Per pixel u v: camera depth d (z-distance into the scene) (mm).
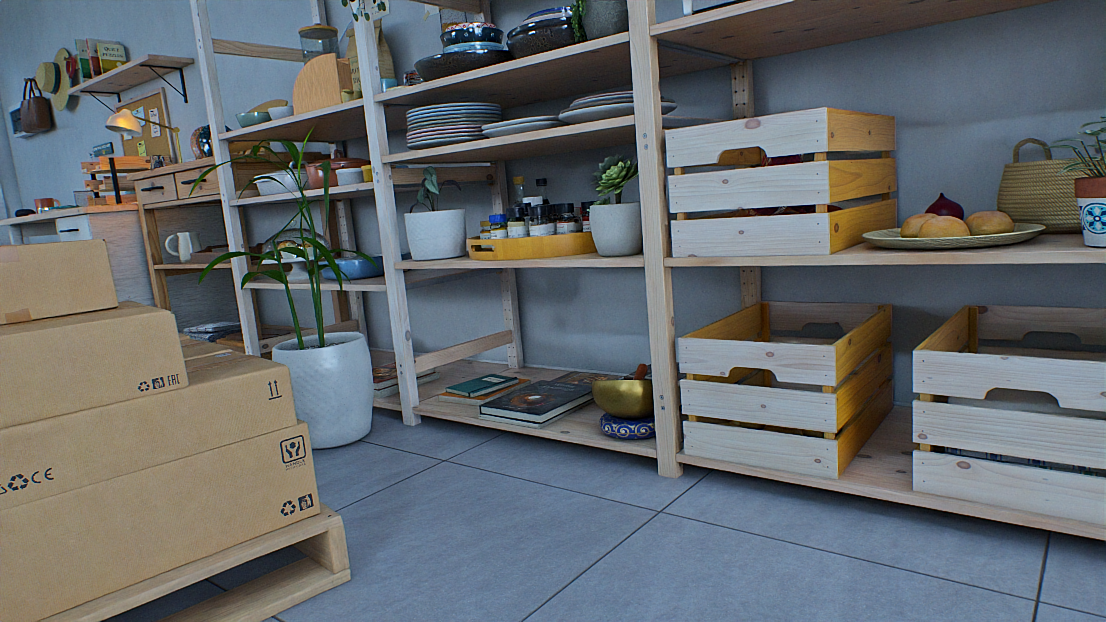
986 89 1472
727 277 1904
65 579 946
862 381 1425
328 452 1859
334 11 2707
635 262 1471
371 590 1161
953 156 1530
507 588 1131
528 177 2265
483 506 1445
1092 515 1068
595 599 1079
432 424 2022
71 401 944
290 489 1152
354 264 2202
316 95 2183
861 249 1270
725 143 1312
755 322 1758
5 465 895
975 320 1507
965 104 1499
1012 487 1129
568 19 1552
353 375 1878
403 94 1810
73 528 949
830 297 1745
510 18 2198
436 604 1103
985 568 1072
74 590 954
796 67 1698
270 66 3029
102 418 965
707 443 1448
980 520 1217
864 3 1249
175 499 1034
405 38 2497
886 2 1256
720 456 1435
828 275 1738
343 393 1860
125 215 3112
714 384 1415
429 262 1862
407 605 1107
